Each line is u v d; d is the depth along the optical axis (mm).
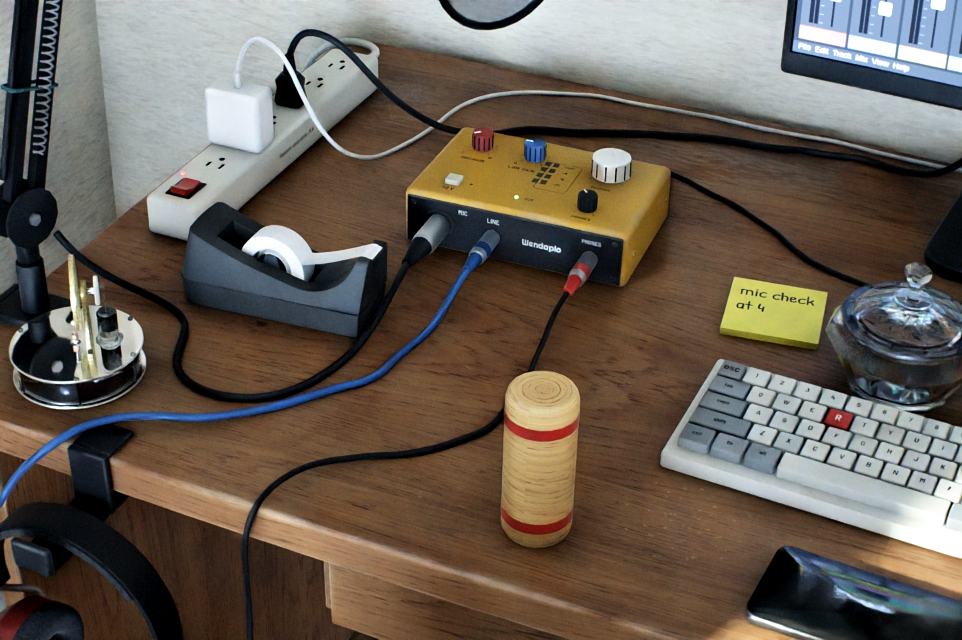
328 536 1052
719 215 1399
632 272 1306
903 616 972
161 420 1145
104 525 1098
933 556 1032
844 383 1193
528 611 1011
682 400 1174
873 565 1025
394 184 1437
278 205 1403
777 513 1069
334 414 1155
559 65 1643
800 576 1003
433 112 1557
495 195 1316
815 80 1533
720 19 1543
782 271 1324
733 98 1580
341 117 1530
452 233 1324
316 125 1402
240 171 1378
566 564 1026
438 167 1354
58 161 1862
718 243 1360
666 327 1253
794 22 1345
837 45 1338
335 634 1958
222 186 1355
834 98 1534
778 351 1227
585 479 1097
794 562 1014
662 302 1282
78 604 1382
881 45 1321
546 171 1351
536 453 994
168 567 1522
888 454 1079
